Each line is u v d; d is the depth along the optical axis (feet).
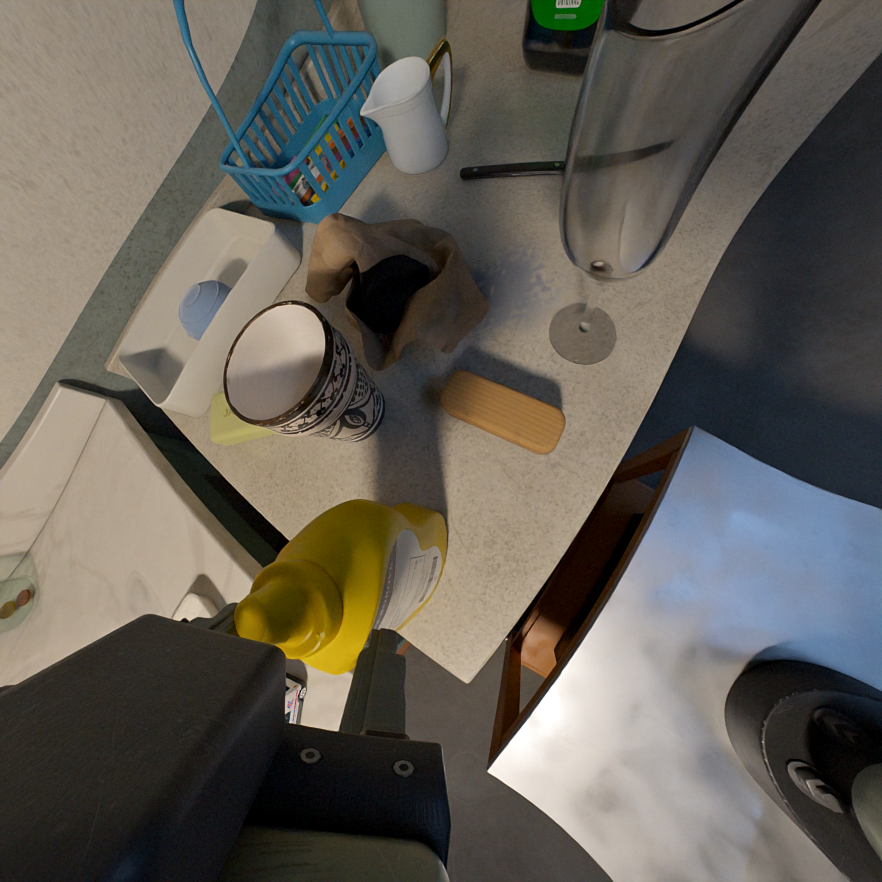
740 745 1.063
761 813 1.077
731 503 1.244
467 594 0.907
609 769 1.197
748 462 1.246
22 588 1.329
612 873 1.150
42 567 1.317
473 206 1.094
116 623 1.131
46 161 0.953
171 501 1.121
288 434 0.768
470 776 3.193
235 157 1.295
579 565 2.670
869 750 0.917
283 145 1.274
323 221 0.764
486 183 1.098
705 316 3.299
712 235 0.864
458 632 0.896
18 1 0.881
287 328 0.797
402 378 1.055
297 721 0.840
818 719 0.964
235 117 1.214
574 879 2.813
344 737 0.200
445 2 1.323
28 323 1.062
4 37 0.880
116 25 0.962
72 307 1.125
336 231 0.773
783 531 1.169
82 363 1.240
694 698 1.161
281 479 1.115
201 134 1.161
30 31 0.895
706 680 1.161
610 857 1.156
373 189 1.230
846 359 2.880
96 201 1.042
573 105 1.061
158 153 1.098
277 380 0.878
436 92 1.253
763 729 0.993
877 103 3.224
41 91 0.918
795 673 1.041
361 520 0.544
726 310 3.240
